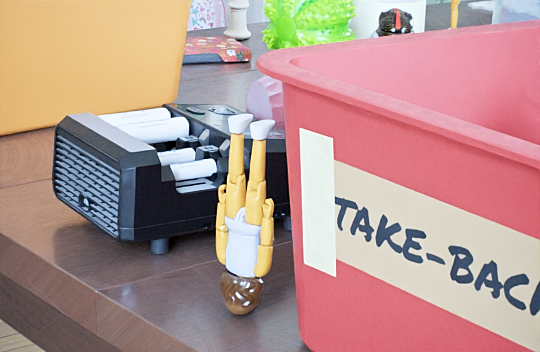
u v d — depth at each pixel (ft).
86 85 3.445
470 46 2.372
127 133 2.617
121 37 3.469
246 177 2.630
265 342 2.217
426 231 1.864
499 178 1.725
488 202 1.752
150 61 3.567
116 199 2.531
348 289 2.046
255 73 4.125
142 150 2.509
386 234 1.936
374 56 2.224
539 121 2.541
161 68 3.602
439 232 1.842
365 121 1.917
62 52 3.354
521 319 1.750
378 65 2.234
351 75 2.199
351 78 2.200
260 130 2.193
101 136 2.594
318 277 2.101
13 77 3.276
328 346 2.125
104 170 2.566
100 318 2.400
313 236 2.079
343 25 4.058
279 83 2.947
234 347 2.192
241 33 4.597
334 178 2.004
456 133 1.715
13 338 7.929
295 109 2.044
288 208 2.709
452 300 1.853
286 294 2.423
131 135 2.605
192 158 2.688
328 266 2.066
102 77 3.472
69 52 3.369
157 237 2.555
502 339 1.792
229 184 2.270
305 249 2.104
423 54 2.299
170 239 2.671
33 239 2.632
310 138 2.025
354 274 2.025
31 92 3.331
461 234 1.807
